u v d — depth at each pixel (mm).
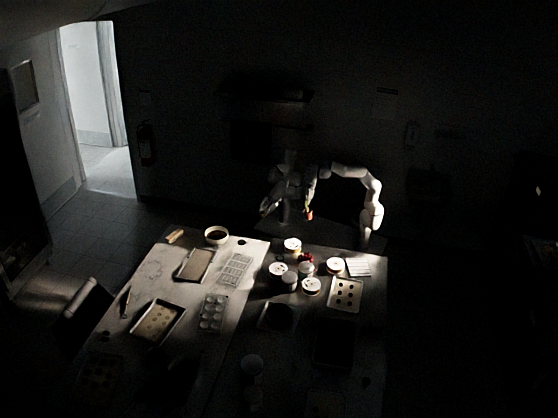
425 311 3443
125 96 3889
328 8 3059
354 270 2500
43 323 3055
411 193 3495
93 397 1675
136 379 1789
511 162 3417
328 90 3447
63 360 2789
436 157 3569
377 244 2994
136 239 4059
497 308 3217
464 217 3843
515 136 3276
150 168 4331
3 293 3037
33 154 3834
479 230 3885
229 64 3496
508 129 3259
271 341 2037
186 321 2109
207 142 3998
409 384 2829
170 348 1957
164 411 1668
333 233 3080
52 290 3375
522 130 3230
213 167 4151
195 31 3379
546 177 2836
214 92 3400
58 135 4205
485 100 3175
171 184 4392
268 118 3717
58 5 551
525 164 3124
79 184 4844
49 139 4059
